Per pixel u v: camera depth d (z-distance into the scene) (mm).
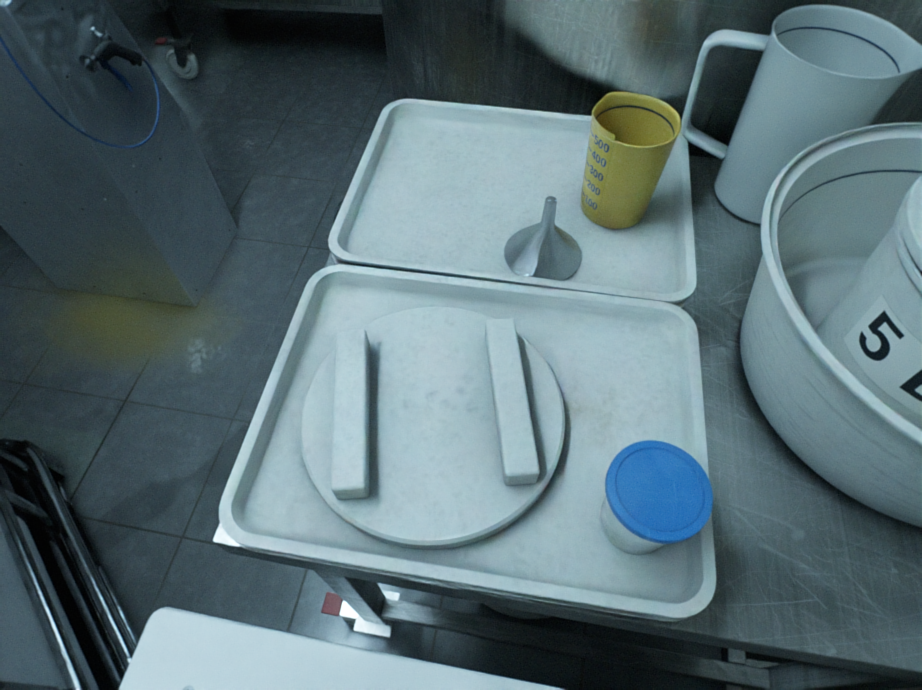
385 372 538
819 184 560
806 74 540
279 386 536
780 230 562
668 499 407
